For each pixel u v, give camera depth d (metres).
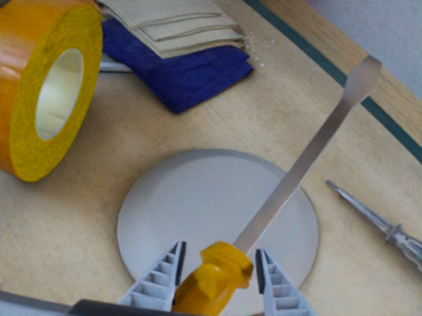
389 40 0.614
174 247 0.204
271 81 0.478
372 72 0.251
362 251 0.366
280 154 0.417
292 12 0.661
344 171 0.418
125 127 0.404
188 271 0.306
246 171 0.369
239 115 0.438
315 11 0.677
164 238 0.318
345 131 0.452
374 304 0.336
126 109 0.417
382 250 0.370
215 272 0.192
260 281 0.182
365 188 0.410
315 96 0.477
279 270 0.190
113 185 0.364
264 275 0.187
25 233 0.321
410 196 0.414
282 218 0.347
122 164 0.378
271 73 0.487
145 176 0.362
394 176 0.427
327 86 0.492
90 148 0.382
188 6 0.487
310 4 0.707
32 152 0.309
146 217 0.327
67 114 0.354
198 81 0.445
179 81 0.436
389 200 0.406
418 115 0.567
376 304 0.337
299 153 0.422
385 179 0.422
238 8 0.557
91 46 0.347
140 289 0.167
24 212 0.332
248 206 0.348
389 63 0.630
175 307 0.184
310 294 0.334
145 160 0.385
